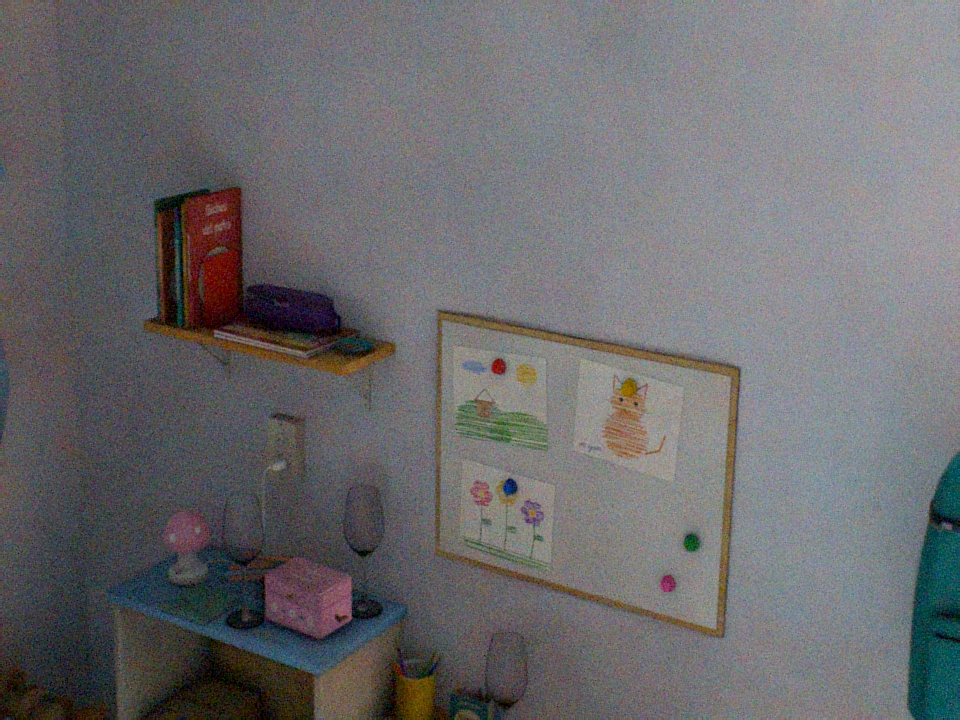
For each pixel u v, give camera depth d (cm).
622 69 238.9
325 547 292.9
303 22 270.8
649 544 251.8
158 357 307.2
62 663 329.9
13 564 312.9
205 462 305.9
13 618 314.9
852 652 237.3
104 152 304.0
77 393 322.5
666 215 239.8
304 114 274.8
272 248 285.2
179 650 304.9
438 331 266.7
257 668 307.5
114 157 302.8
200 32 284.3
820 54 221.3
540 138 249.3
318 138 274.2
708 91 231.8
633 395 247.8
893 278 222.0
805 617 240.5
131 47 294.5
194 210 274.3
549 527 261.9
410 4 257.9
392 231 269.3
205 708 299.7
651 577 252.9
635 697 261.0
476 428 266.2
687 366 241.7
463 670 280.4
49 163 306.8
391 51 261.9
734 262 235.1
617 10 237.4
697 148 234.7
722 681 251.0
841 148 222.4
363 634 272.1
